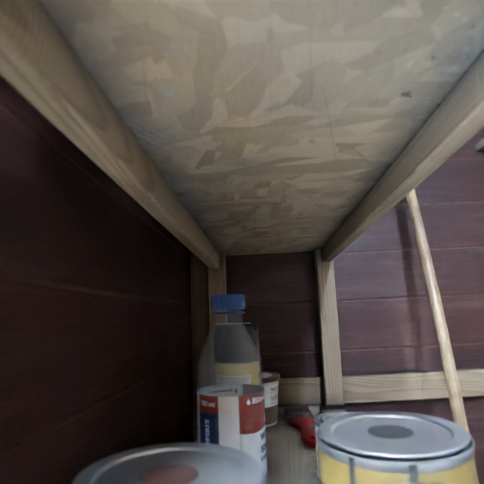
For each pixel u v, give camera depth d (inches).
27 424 10.12
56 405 11.68
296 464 19.27
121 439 16.76
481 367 32.97
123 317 18.05
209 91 9.83
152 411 21.65
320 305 32.71
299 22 7.49
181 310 31.02
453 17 7.34
